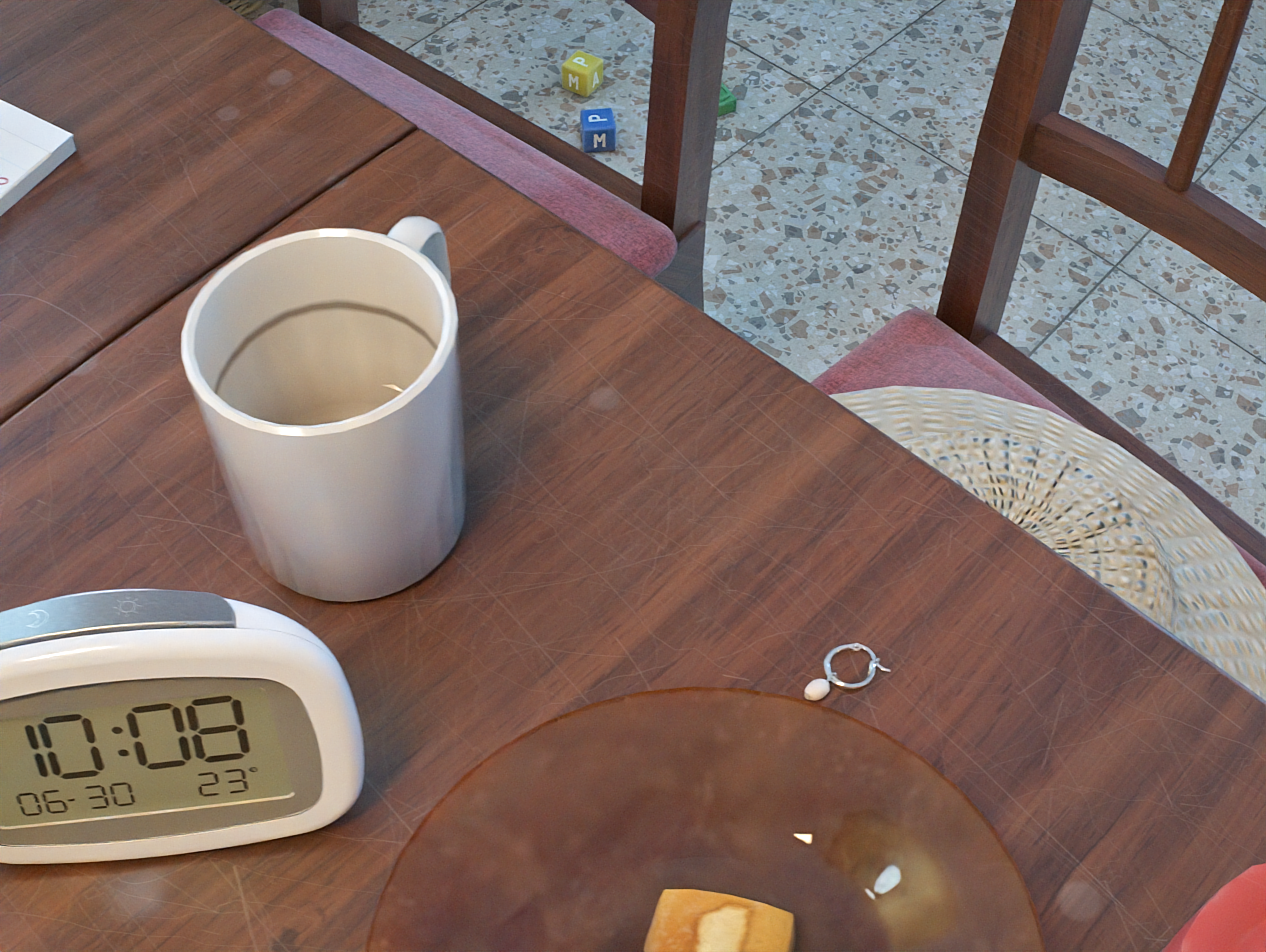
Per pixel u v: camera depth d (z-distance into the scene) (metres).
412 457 0.482
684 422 0.577
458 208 0.641
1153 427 1.551
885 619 0.529
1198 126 0.832
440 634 0.525
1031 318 1.634
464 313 0.607
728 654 0.521
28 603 0.529
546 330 0.603
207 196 0.646
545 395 0.584
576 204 1.057
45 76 0.696
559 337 0.601
